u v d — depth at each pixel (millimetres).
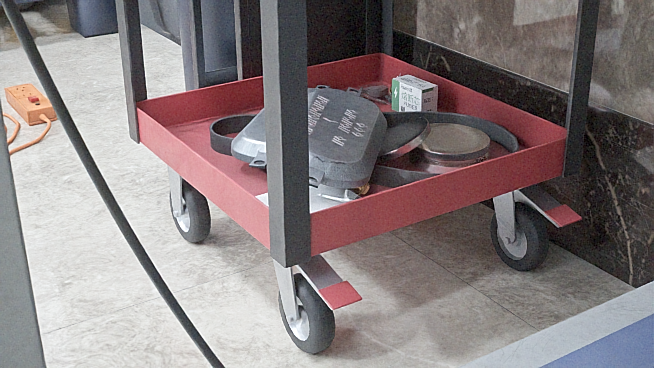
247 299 1099
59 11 2426
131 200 1354
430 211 980
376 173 1052
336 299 904
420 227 1266
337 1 1355
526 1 1161
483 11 1235
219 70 1480
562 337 727
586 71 1035
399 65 1352
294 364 978
